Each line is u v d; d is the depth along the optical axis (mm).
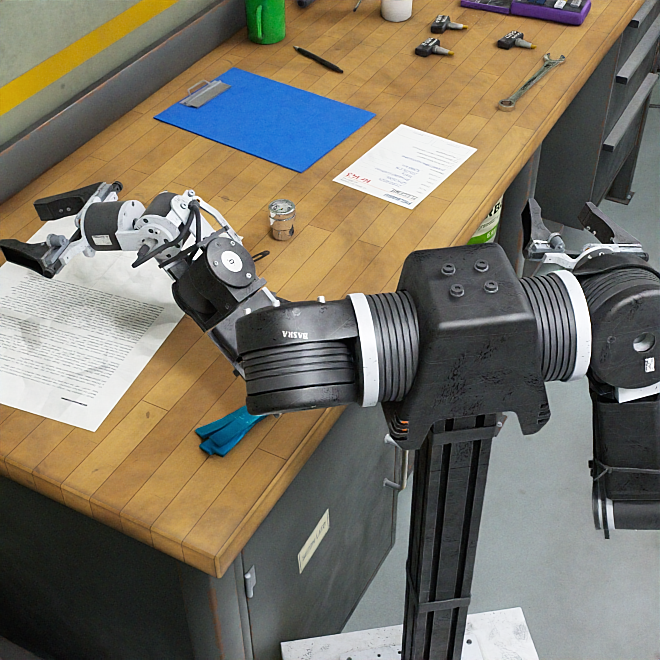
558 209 2663
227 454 1179
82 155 1677
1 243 1150
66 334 1340
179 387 1264
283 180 1613
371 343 863
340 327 867
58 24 1589
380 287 1407
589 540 2177
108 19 1691
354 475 1557
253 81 1857
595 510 1031
